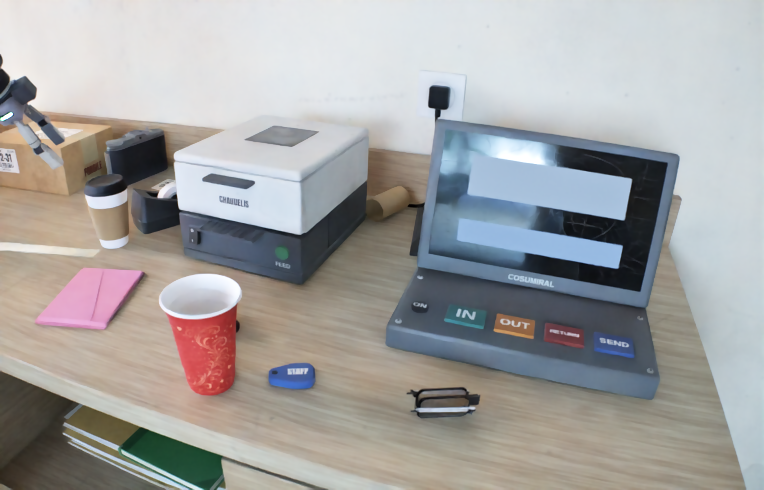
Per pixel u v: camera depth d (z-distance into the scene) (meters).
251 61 1.054
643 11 0.812
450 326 0.634
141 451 0.885
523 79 0.918
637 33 0.829
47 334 0.628
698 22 0.791
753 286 0.936
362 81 1.006
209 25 1.047
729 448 0.505
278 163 0.708
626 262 0.671
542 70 0.902
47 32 1.171
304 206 0.711
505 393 0.581
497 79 0.932
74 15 1.129
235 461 0.531
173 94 1.139
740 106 0.821
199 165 0.734
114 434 0.941
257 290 0.745
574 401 0.571
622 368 0.572
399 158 1.012
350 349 0.641
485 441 0.519
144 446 0.895
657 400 0.572
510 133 0.683
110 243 0.821
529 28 0.879
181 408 0.538
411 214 0.993
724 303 0.967
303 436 0.516
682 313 0.732
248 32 1.030
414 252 0.847
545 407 0.563
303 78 1.038
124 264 0.789
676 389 0.588
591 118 0.910
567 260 0.691
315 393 0.571
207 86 1.107
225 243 0.771
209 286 0.566
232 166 0.711
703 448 0.507
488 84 0.940
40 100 1.262
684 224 0.933
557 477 0.479
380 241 0.892
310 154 0.746
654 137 0.889
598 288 0.688
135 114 1.191
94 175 1.072
